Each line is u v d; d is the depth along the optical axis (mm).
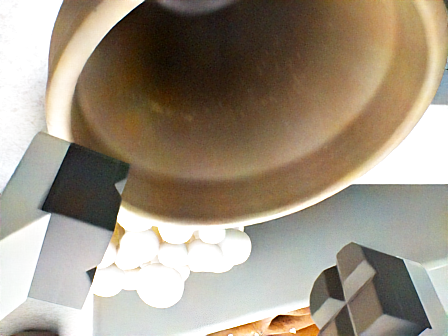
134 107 167
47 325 472
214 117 188
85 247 60
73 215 57
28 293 66
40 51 213
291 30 184
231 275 314
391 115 151
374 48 148
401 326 70
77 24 96
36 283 64
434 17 111
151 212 159
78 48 98
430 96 136
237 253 233
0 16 194
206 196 176
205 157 181
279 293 299
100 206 61
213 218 172
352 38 156
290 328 448
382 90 154
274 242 320
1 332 464
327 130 173
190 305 308
